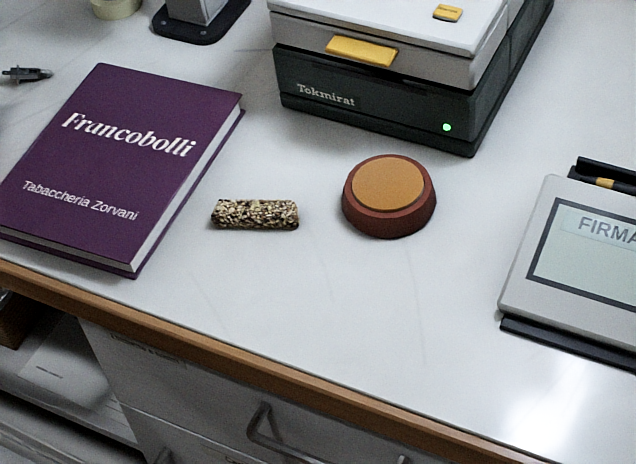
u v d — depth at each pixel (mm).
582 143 937
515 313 811
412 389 788
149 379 958
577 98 974
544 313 802
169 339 849
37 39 1110
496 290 840
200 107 979
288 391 820
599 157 924
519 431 757
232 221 902
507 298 813
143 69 1060
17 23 1132
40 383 1281
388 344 817
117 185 923
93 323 921
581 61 1007
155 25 1092
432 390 786
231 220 900
